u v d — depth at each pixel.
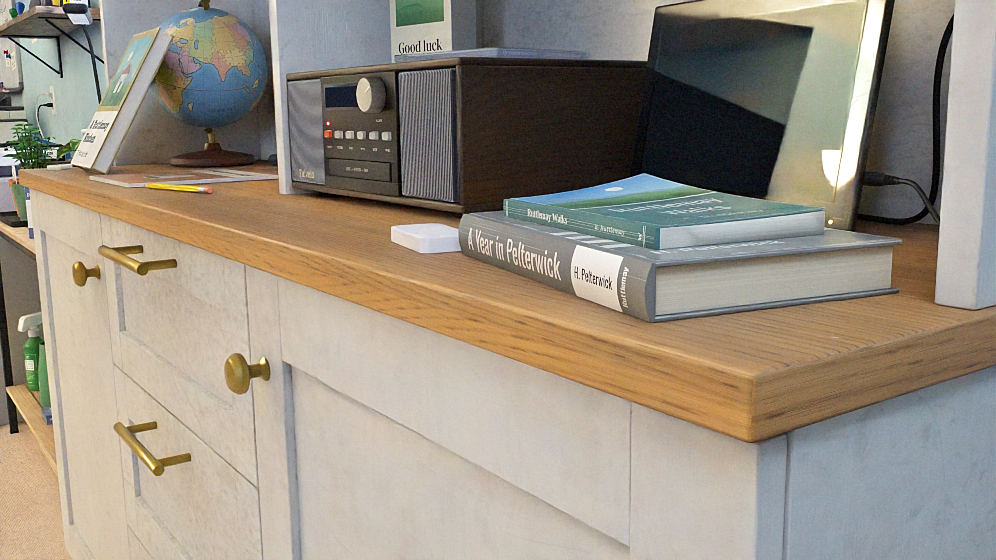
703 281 0.423
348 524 0.692
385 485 0.634
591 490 0.438
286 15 1.046
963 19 0.415
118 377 1.237
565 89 0.820
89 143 1.515
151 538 1.184
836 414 0.364
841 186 0.640
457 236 0.625
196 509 1.026
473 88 0.766
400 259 0.598
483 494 0.532
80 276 1.237
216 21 1.593
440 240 0.620
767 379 0.337
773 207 0.494
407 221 0.800
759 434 0.338
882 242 0.459
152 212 0.958
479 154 0.778
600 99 0.844
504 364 0.486
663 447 0.394
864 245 0.454
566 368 0.420
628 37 0.983
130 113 1.459
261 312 0.770
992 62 0.407
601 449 0.428
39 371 2.441
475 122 0.771
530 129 0.804
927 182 0.730
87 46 3.116
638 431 0.406
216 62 1.572
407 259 0.597
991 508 0.460
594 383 0.405
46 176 1.455
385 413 0.605
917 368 0.393
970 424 0.437
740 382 0.337
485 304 0.468
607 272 0.436
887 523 0.407
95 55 2.872
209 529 0.993
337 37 1.084
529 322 0.439
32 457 2.481
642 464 0.406
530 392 0.469
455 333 0.495
